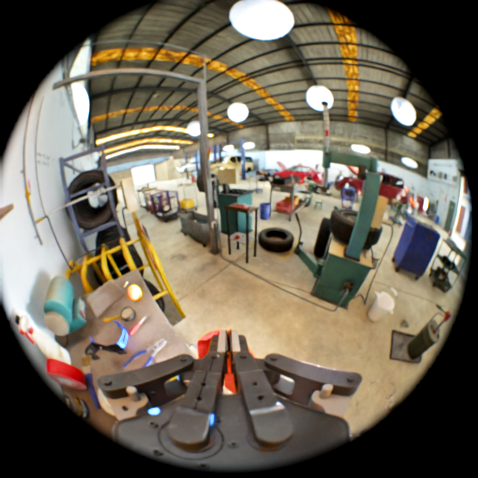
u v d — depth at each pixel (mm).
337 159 791
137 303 457
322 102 647
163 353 294
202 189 2674
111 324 340
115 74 466
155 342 323
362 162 672
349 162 740
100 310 376
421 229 759
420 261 800
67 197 619
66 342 166
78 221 784
